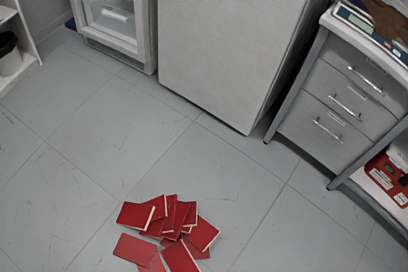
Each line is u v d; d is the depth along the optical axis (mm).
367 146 1097
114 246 1368
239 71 1169
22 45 1617
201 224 1332
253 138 1594
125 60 1675
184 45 1230
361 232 1446
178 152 1541
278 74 1126
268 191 1495
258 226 1434
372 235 1443
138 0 1114
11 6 1217
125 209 1401
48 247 1347
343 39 785
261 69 1080
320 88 1047
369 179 1346
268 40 932
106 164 1501
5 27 1452
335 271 1371
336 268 1376
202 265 1360
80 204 1426
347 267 1379
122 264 1343
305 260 1386
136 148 1538
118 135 1560
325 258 1392
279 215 1456
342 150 1233
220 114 1517
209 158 1538
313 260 1387
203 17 1016
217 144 1568
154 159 1522
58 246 1352
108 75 1702
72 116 1592
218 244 1395
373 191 1325
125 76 1702
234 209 1455
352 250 1411
